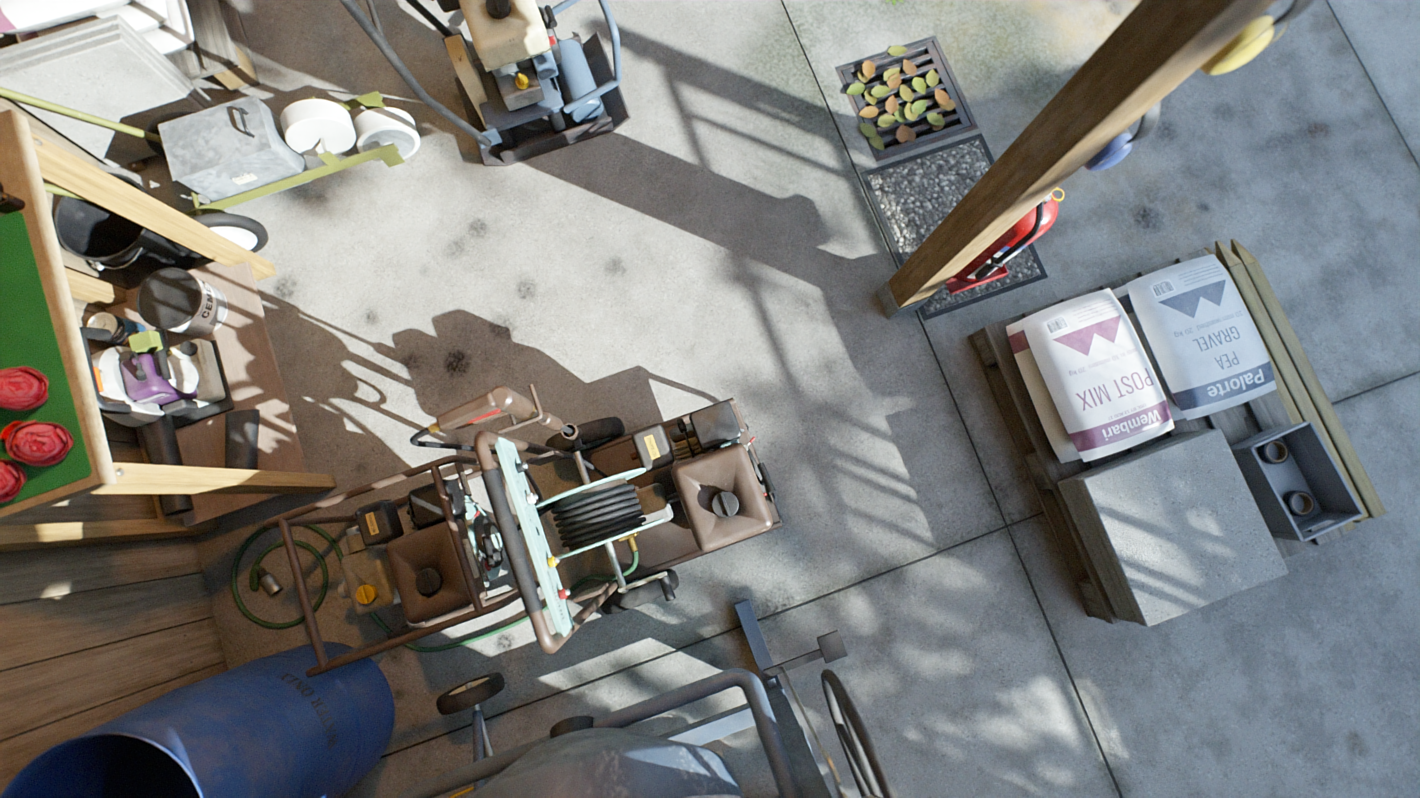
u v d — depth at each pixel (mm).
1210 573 1826
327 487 2070
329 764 1608
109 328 1933
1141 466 1867
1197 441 1877
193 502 1971
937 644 2059
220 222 1998
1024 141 1226
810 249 2236
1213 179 2278
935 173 2267
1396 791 2004
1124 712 2032
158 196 2253
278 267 2220
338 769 1651
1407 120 2312
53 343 1280
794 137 2292
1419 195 2273
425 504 1751
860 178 2272
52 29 1975
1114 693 2040
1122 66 959
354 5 1421
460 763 2003
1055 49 2345
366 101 2128
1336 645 2063
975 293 2214
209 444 1996
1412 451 2149
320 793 1581
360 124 2090
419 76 2319
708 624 2064
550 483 2123
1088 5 2370
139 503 1922
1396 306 2217
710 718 1817
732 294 2212
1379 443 2152
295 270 2218
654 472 1962
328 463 2129
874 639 2060
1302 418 2067
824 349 2188
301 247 2230
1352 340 2200
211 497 1974
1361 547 2105
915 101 2512
